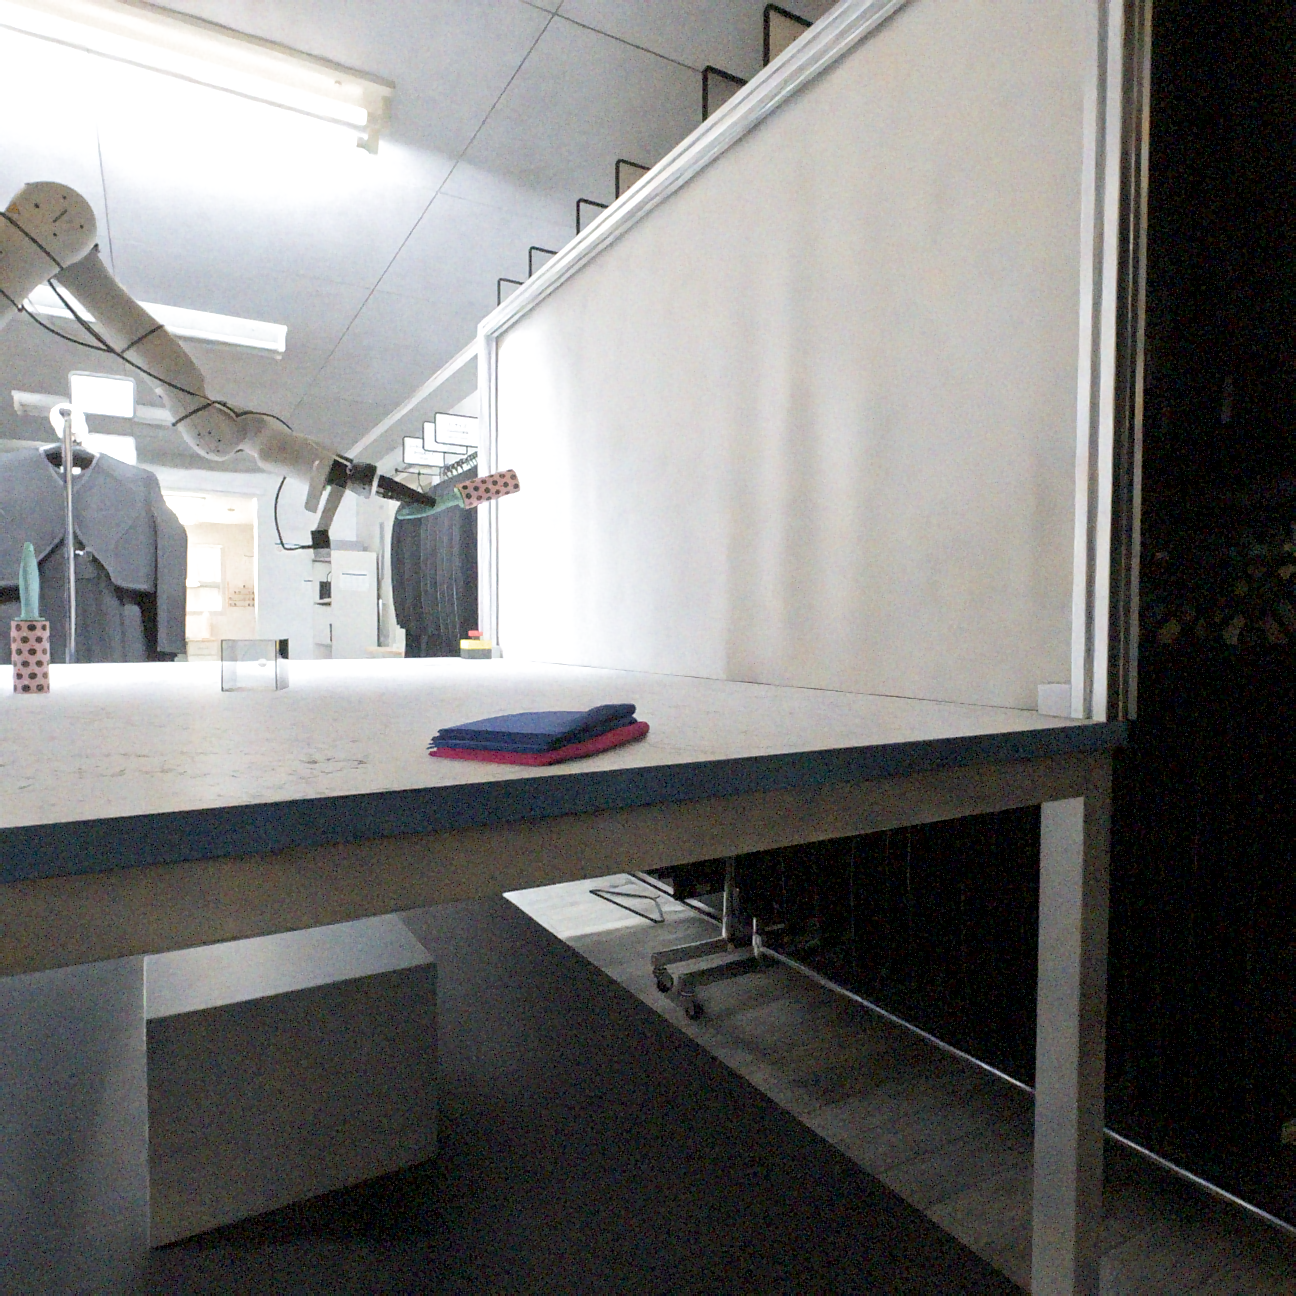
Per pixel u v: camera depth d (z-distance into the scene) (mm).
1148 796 1217
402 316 3926
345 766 583
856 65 1221
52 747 668
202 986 1075
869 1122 1656
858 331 1226
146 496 2654
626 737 695
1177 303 1018
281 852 479
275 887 478
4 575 2469
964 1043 1971
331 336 4202
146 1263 973
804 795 677
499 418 2459
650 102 2313
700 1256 986
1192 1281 1257
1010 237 1011
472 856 537
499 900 2257
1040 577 984
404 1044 1140
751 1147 1193
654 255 1705
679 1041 1496
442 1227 1032
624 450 1833
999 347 1026
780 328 1375
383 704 1035
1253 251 952
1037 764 830
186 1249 995
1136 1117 1647
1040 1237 922
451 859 530
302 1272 960
